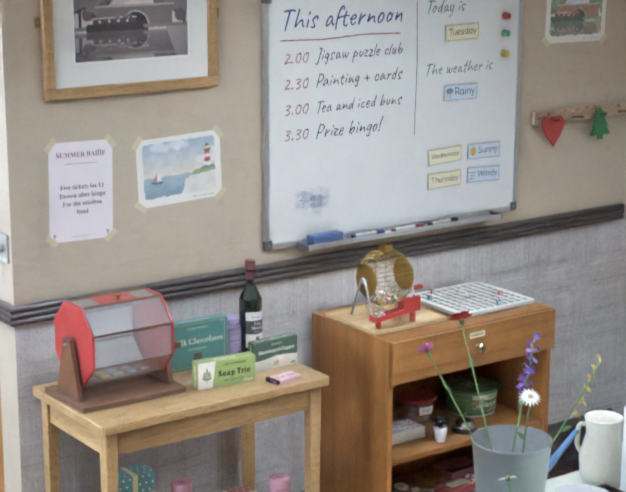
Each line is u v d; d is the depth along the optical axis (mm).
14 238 4636
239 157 5043
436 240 5574
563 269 6004
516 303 5359
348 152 5279
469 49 5502
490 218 5625
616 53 5946
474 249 5716
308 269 5269
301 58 5094
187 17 4819
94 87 4669
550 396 6096
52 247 4714
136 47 4737
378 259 5433
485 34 5532
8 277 4682
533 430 3634
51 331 4767
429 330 5092
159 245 4931
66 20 4587
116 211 4818
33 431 4797
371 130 5318
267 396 4698
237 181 5056
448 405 5534
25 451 4794
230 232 5078
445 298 5414
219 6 4893
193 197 4969
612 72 5954
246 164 5064
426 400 5405
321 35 5123
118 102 4751
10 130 4563
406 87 5370
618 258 6171
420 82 5402
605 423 3931
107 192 4787
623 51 5966
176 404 4573
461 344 5123
